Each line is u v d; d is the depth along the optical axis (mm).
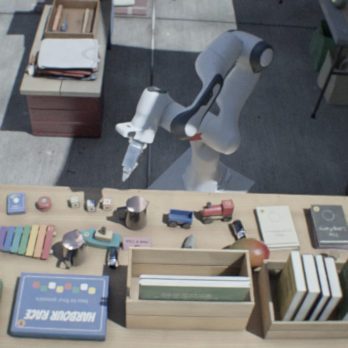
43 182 3124
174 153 3344
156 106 1761
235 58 1877
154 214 2090
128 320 1715
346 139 3526
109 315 1793
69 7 3568
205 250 1762
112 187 3132
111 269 1913
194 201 2145
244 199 2167
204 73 1827
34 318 1707
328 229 2039
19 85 3691
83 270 1903
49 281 1802
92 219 2055
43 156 3261
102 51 3288
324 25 4000
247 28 4333
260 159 3354
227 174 2341
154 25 4279
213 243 2015
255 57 1885
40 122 3276
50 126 3306
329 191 3211
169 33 4214
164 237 2020
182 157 2405
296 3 4661
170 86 3775
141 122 1776
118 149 3338
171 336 1755
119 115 3544
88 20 3489
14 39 4052
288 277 1725
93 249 1965
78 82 3076
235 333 1775
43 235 1966
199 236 2033
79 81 3083
